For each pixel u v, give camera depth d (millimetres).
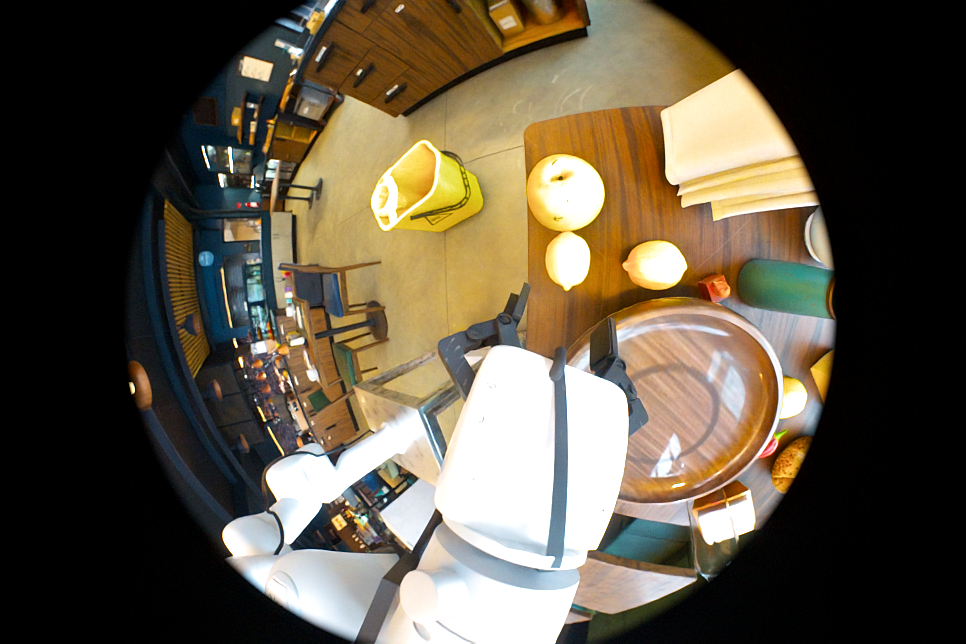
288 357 2303
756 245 113
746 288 120
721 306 117
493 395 97
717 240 143
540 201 188
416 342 1662
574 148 210
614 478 73
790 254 85
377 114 1500
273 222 3317
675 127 116
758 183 66
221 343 3674
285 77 1270
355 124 1760
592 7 380
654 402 176
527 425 87
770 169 51
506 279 1117
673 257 147
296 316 1396
